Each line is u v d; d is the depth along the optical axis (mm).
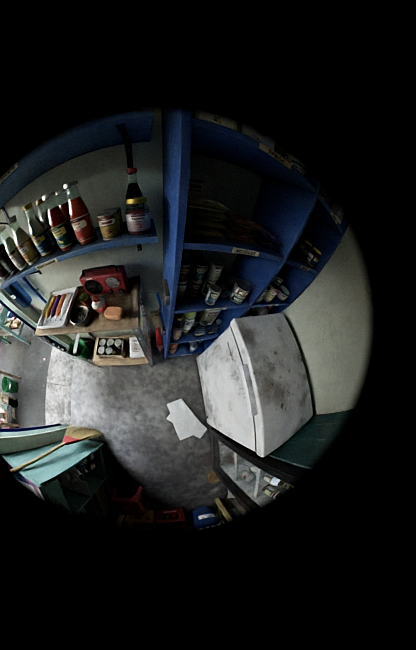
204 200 208
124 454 750
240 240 278
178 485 525
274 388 363
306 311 440
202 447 780
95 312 533
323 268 262
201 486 485
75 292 578
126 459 717
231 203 330
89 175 204
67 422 868
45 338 557
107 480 520
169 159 143
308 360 408
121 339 1170
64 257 288
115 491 403
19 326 1180
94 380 1160
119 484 512
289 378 370
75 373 1186
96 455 652
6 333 1108
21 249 215
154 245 516
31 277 501
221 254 569
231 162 162
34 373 1120
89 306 553
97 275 485
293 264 295
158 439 856
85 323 492
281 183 126
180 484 532
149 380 1178
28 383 1028
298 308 503
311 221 209
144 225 276
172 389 1126
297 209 137
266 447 222
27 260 257
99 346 1131
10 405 711
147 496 428
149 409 1023
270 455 197
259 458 219
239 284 494
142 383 1162
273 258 289
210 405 853
